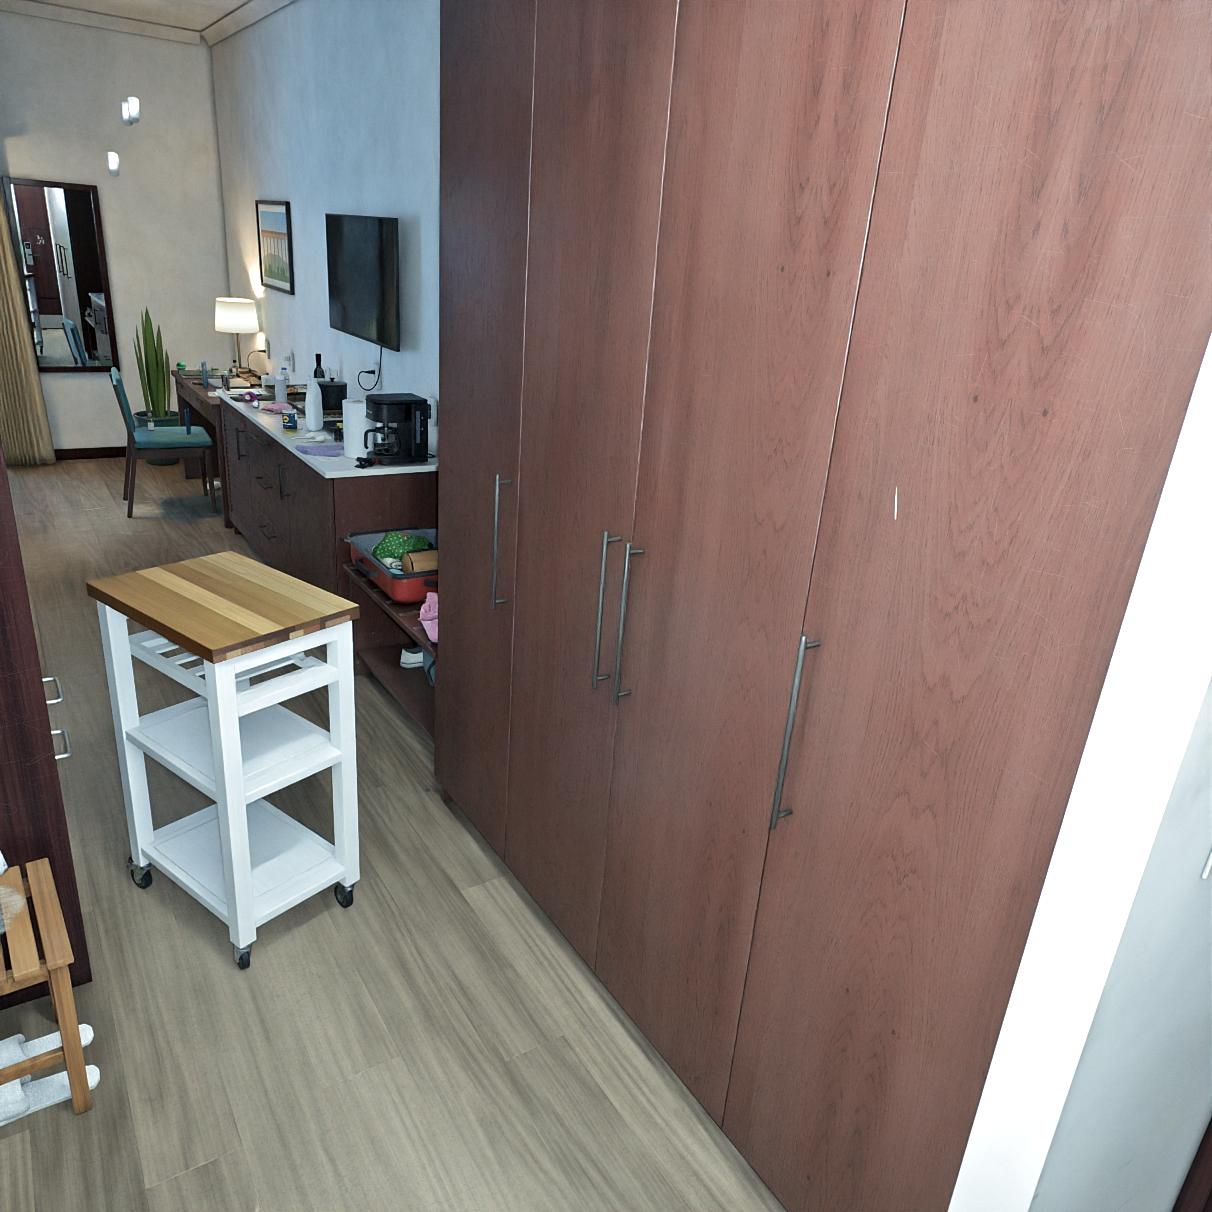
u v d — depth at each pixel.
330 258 4.764
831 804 1.520
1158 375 1.003
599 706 2.108
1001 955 1.282
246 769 2.263
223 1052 2.124
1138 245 1.001
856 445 1.366
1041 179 1.080
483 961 2.444
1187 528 0.967
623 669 1.999
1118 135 1.003
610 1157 1.951
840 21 1.285
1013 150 1.103
